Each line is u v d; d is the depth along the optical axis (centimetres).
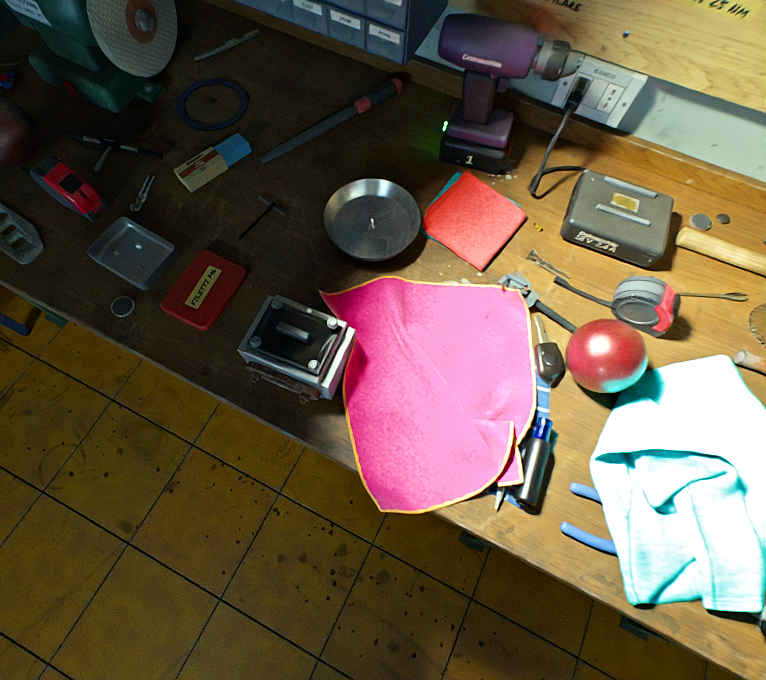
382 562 134.5
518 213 70.9
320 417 59.5
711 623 51.8
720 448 57.7
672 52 60.2
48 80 78.6
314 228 70.5
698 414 59.8
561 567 53.5
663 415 57.5
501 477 55.3
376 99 78.6
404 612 129.7
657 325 62.4
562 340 64.5
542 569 53.7
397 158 76.2
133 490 140.2
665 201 68.0
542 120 77.8
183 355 62.2
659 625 51.5
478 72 62.6
